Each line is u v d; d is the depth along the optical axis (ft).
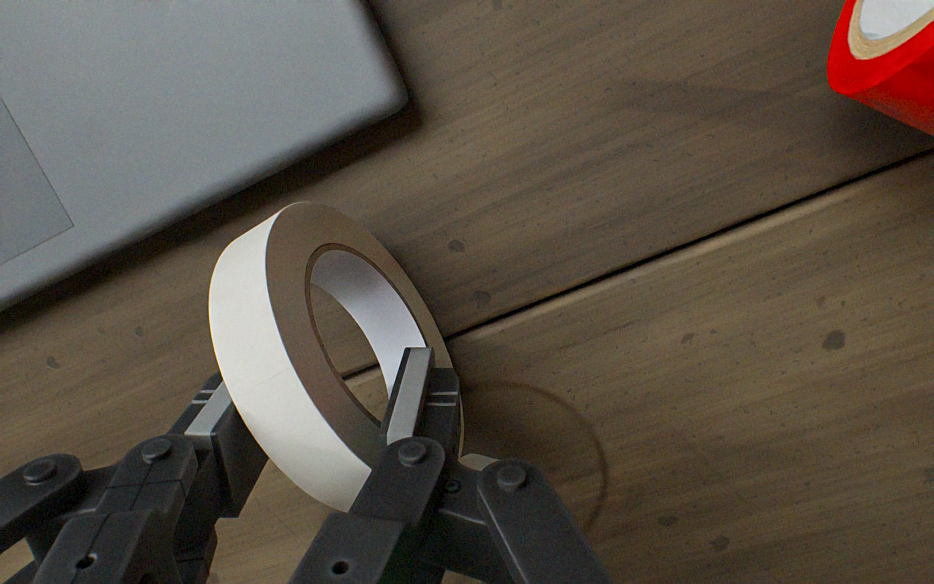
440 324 0.694
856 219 0.595
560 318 0.668
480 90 0.622
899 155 0.577
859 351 0.626
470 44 0.613
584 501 0.720
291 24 0.583
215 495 0.428
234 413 0.445
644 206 0.625
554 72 0.607
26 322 0.785
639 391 0.675
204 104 0.617
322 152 0.665
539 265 0.658
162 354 0.764
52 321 0.778
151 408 0.787
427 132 0.642
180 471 0.382
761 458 0.671
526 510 0.350
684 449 0.683
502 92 0.619
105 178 0.656
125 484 0.373
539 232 0.649
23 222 0.685
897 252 0.596
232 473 0.442
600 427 0.693
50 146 0.657
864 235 0.597
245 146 0.621
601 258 0.645
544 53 0.604
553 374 0.686
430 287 0.684
